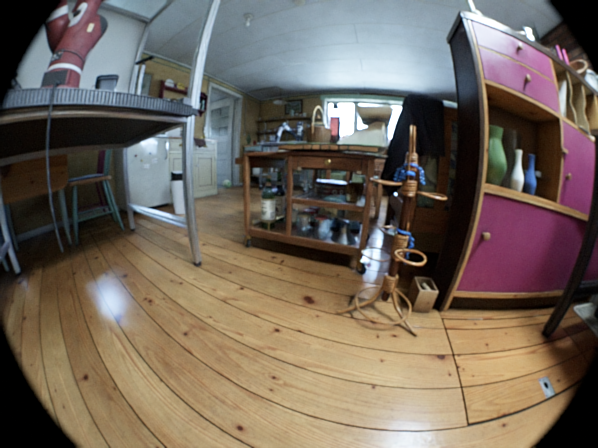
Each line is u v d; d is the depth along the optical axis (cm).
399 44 149.9
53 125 18.6
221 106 352.5
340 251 81.2
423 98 55.6
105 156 96.4
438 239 78.0
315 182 102.3
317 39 169.2
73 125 27.8
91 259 57.9
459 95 44.6
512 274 38.0
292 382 31.7
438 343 38.2
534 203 30.6
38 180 31.4
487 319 41.0
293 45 184.5
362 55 194.6
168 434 12.5
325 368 35.8
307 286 70.5
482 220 41.0
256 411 23.6
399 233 47.9
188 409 19.8
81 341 19.5
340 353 40.3
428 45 132.6
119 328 31.9
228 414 21.6
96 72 47.1
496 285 41.4
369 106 61.4
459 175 51.6
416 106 56.3
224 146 372.3
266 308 56.7
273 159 112.0
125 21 44.0
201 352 35.6
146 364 25.9
